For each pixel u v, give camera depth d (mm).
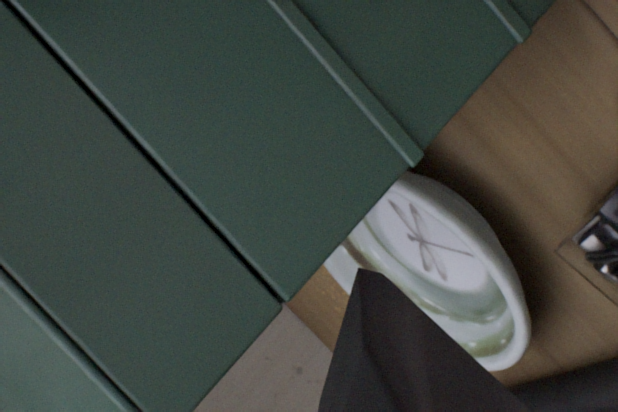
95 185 320
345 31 352
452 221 483
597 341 524
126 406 316
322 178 344
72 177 318
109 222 320
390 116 352
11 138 313
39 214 313
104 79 324
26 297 310
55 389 338
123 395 316
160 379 320
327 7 350
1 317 325
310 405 677
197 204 330
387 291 86
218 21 338
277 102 341
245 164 336
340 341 90
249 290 332
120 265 320
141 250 322
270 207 337
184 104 331
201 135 332
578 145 450
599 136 440
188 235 327
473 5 368
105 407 322
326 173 344
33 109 316
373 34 355
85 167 319
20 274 310
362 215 347
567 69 428
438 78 361
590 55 417
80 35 323
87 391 322
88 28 324
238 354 329
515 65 442
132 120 325
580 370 532
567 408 533
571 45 419
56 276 313
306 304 662
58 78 319
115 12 327
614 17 400
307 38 346
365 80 352
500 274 486
